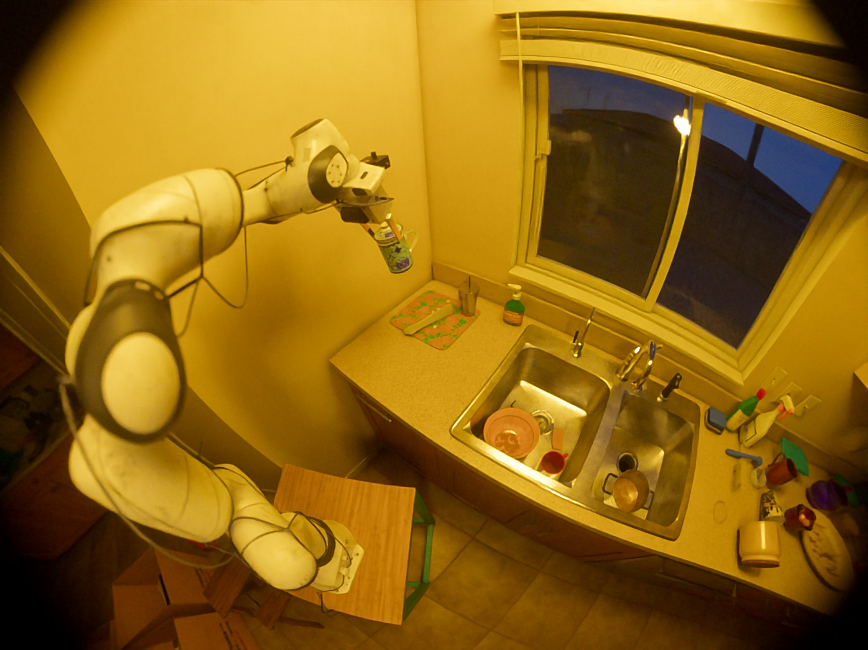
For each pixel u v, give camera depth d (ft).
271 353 2.449
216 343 1.864
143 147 0.652
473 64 1.860
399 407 2.611
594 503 1.690
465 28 1.533
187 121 0.839
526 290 3.353
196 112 0.855
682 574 1.179
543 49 1.276
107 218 0.233
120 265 0.290
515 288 3.077
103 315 0.215
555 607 2.364
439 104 2.430
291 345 2.642
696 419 2.001
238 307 0.984
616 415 2.304
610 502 2.008
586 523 1.577
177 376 0.406
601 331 2.857
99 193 0.508
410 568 3.306
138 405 0.264
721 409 1.932
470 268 3.741
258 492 0.992
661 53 0.792
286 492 1.918
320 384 3.207
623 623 1.640
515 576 3.048
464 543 3.674
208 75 0.734
